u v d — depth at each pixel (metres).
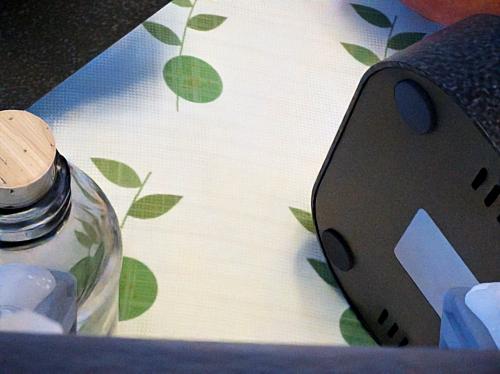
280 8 0.361
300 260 0.326
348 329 0.319
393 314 0.301
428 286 0.279
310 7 0.363
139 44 0.350
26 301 0.120
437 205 0.259
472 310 0.125
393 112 0.257
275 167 0.337
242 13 0.359
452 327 0.126
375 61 0.357
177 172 0.333
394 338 0.307
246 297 0.319
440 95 0.239
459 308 0.126
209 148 0.337
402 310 0.296
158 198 0.329
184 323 0.314
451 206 0.254
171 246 0.323
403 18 0.365
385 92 0.256
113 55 0.347
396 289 0.293
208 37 0.354
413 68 0.242
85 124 0.336
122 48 0.348
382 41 0.360
